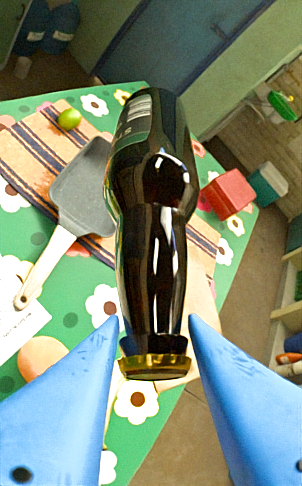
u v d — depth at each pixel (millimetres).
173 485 585
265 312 1790
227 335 1425
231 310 1586
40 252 379
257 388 56
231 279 663
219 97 1746
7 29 1176
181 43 1723
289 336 1679
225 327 1459
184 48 1728
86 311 372
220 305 578
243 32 1541
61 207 451
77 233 416
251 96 2365
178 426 853
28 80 1546
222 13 1554
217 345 82
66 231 406
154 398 336
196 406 982
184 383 388
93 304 388
